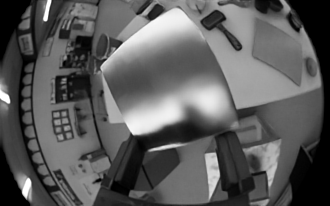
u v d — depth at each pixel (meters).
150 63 0.077
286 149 0.399
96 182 2.996
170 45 0.068
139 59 0.079
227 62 0.280
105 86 0.880
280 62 0.141
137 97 0.089
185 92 0.074
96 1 3.438
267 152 0.249
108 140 3.100
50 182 1.353
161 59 0.073
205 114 0.073
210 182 0.446
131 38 0.076
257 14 0.142
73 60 2.810
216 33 0.278
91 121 3.654
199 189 1.173
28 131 1.284
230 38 0.241
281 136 0.482
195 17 0.308
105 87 0.882
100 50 0.620
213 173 0.435
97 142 3.656
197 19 0.306
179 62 0.069
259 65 0.208
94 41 3.322
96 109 3.482
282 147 0.450
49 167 1.647
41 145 1.678
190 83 0.071
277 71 0.163
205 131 0.076
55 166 1.894
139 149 0.107
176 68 0.071
